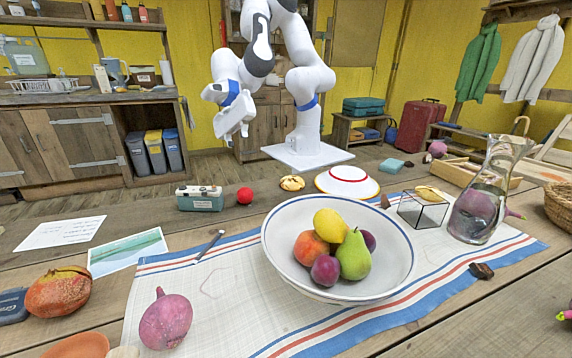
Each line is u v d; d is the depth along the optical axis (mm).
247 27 825
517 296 436
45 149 1888
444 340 366
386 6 3137
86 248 530
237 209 675
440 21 2907
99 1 1967
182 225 607
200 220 627
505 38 2369
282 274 369
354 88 3493
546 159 1179
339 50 3131
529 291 446
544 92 2111
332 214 448
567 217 591
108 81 1882
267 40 759
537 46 2039
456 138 2955
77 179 2114
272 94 2559
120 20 2142
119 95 1901
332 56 3119
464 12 2656
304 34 983
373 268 462
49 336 363
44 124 1825
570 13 1888
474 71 2520
